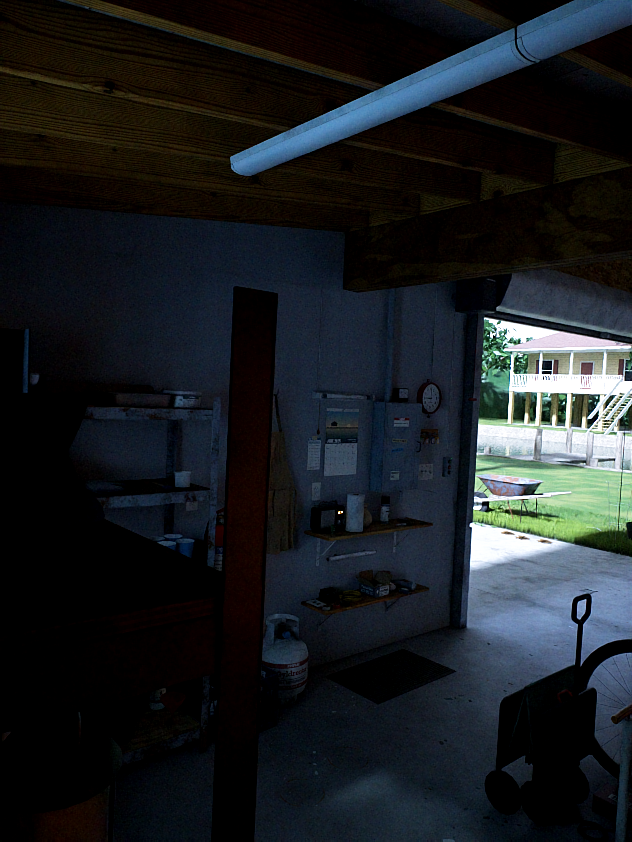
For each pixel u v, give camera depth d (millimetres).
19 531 414
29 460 441
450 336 4855
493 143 2716
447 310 4813
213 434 3068
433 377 4761
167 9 1334
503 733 2764
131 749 2933
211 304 3536
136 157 2572
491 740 3386
